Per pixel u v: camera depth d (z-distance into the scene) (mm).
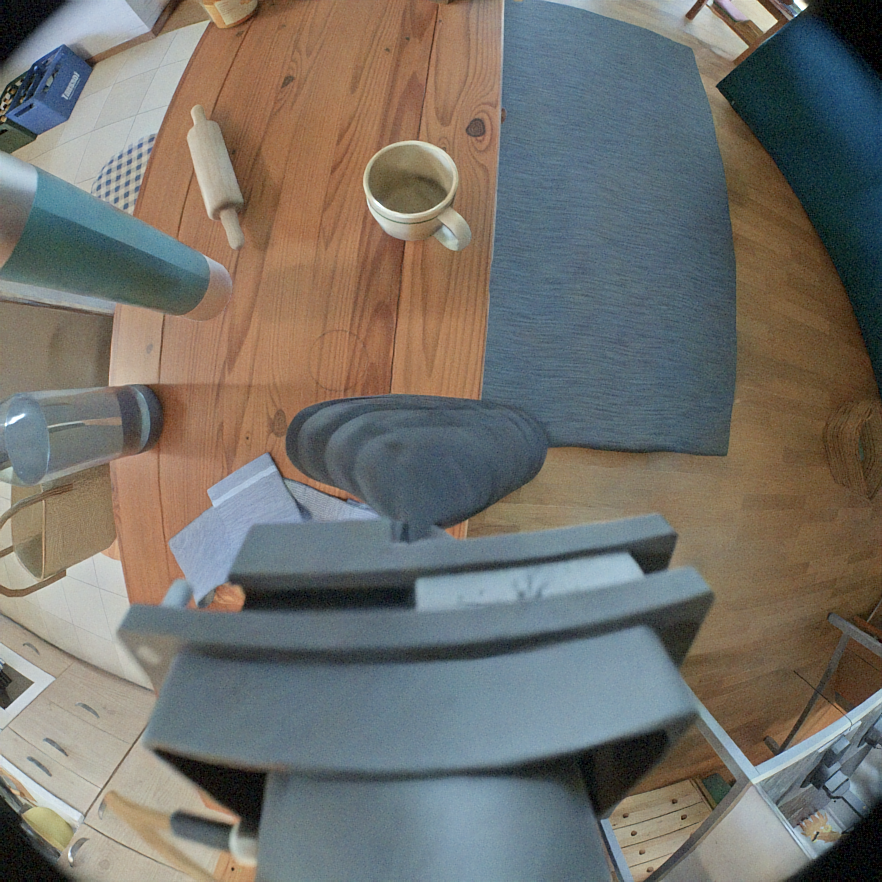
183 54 1002
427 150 305
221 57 337
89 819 546
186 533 419
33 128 898
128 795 739
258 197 377
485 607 59
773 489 1355
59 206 116
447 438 177
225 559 398
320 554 73
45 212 107
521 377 1253
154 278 222
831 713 1709
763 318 1255
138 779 832
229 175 342
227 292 333
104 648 1363
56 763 683
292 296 395
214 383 403
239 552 73
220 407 407
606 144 1147
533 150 1148
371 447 162
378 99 364
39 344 595
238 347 399
